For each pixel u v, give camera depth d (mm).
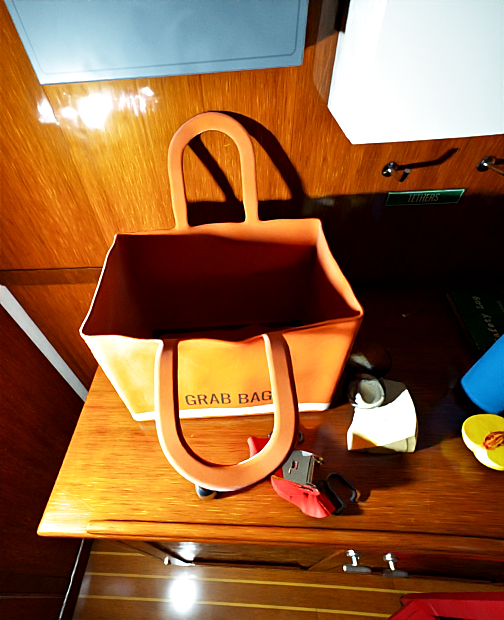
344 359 382
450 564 657
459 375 509
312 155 474
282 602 991
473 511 384
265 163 486
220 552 713
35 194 556
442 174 486
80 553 1056
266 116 438
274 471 273
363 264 621
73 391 1047
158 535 374
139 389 424
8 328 767
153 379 408
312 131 450
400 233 566
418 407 477
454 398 483
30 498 833
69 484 436
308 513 383
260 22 312
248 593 1010
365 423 452
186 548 681
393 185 502
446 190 504
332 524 384
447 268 620
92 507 414
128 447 466
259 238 484
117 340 339
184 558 873
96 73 347
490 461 391
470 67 281
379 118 312
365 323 597
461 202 518
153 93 423
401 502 395
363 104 304
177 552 756
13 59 417
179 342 324
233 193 524
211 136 460
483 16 259
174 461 275
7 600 758
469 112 306
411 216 541
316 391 443
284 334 334
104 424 493
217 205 542
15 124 474
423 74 286
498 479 406
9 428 764
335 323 325
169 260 494
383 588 998
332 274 396
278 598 997
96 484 433
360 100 303
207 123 439
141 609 1002
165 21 314
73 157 490
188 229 474
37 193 555
